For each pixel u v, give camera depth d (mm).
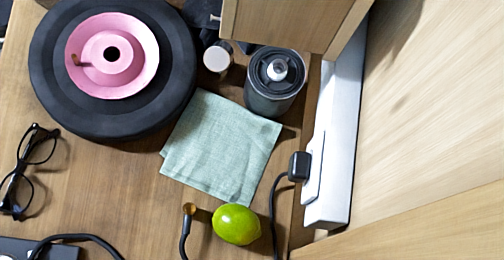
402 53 652
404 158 592
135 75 929
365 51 825
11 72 959
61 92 918
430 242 384
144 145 955
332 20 682
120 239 921
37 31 931
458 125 474
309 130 1204
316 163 788
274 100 878
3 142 934
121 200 933
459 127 471
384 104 692
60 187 928
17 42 970
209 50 871
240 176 954
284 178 965
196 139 960
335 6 649
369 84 776
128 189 938
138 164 947
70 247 900
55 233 913
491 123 418
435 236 378
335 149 786
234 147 963
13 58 964
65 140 944
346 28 697
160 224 931
